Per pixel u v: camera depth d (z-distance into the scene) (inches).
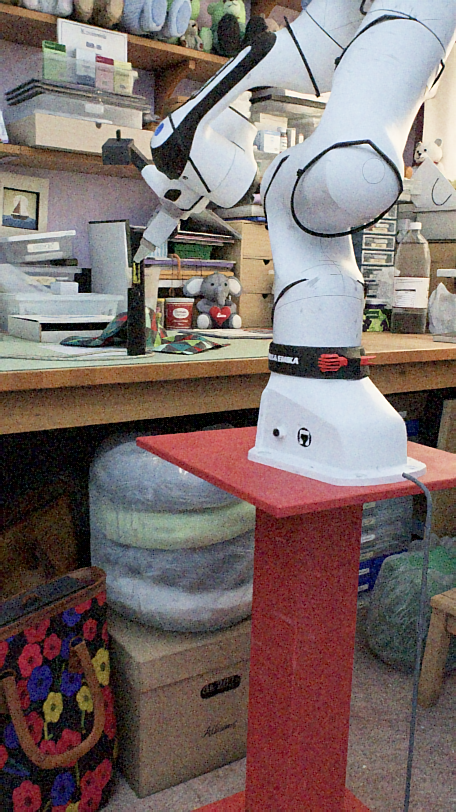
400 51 32.95
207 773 53.96
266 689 38.93
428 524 30.99
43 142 71.21
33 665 46.00
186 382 54.69
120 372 49.93
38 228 82.14
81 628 47.87
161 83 87.44
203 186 46.16
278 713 38.08
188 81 91.48
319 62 41.58
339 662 38.23
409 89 33.31
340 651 38.14
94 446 91.63
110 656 52.93
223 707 53.81
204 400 55.92
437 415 114.15
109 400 51.10
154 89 88.75
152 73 88.44
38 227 82.13
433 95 99.73
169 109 83.35
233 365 55.55
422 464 34.34
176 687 51.16
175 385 54.15
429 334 87.20
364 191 30.68
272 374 36.24
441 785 53.41
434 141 101.21
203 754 53.49
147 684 49.53
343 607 37.74
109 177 87.24
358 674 68.04
